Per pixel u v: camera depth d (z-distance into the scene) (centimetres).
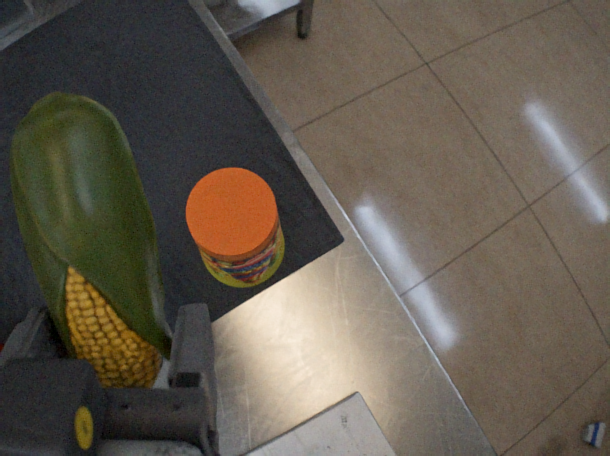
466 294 142.4
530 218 149.5
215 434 16.2
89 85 48.3
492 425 133.5
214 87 49.0
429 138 153.5
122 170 18.3
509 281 144.2
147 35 50.2
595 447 132.8
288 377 42.9
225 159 47.2
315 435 40.8
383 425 42.3
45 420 10.8
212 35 50.5
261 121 48.4
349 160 149.9
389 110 154.9
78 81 48.4
